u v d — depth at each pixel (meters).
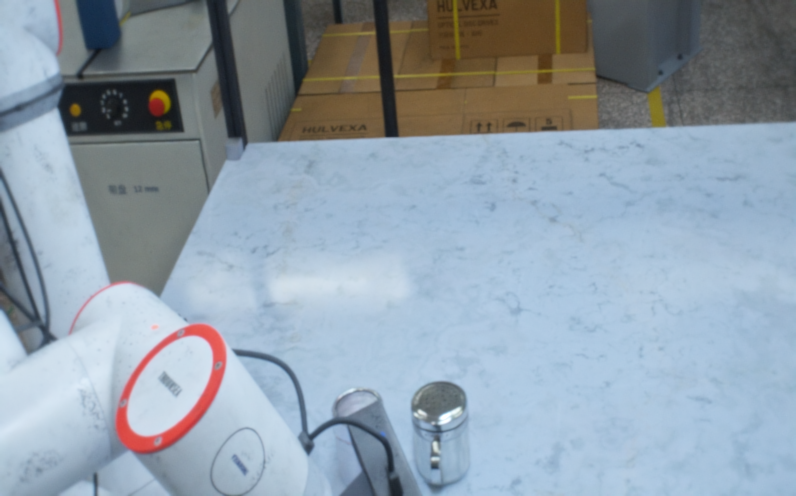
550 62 3.484
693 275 1.597
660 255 1.647
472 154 1.958
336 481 1.326
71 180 1.001
